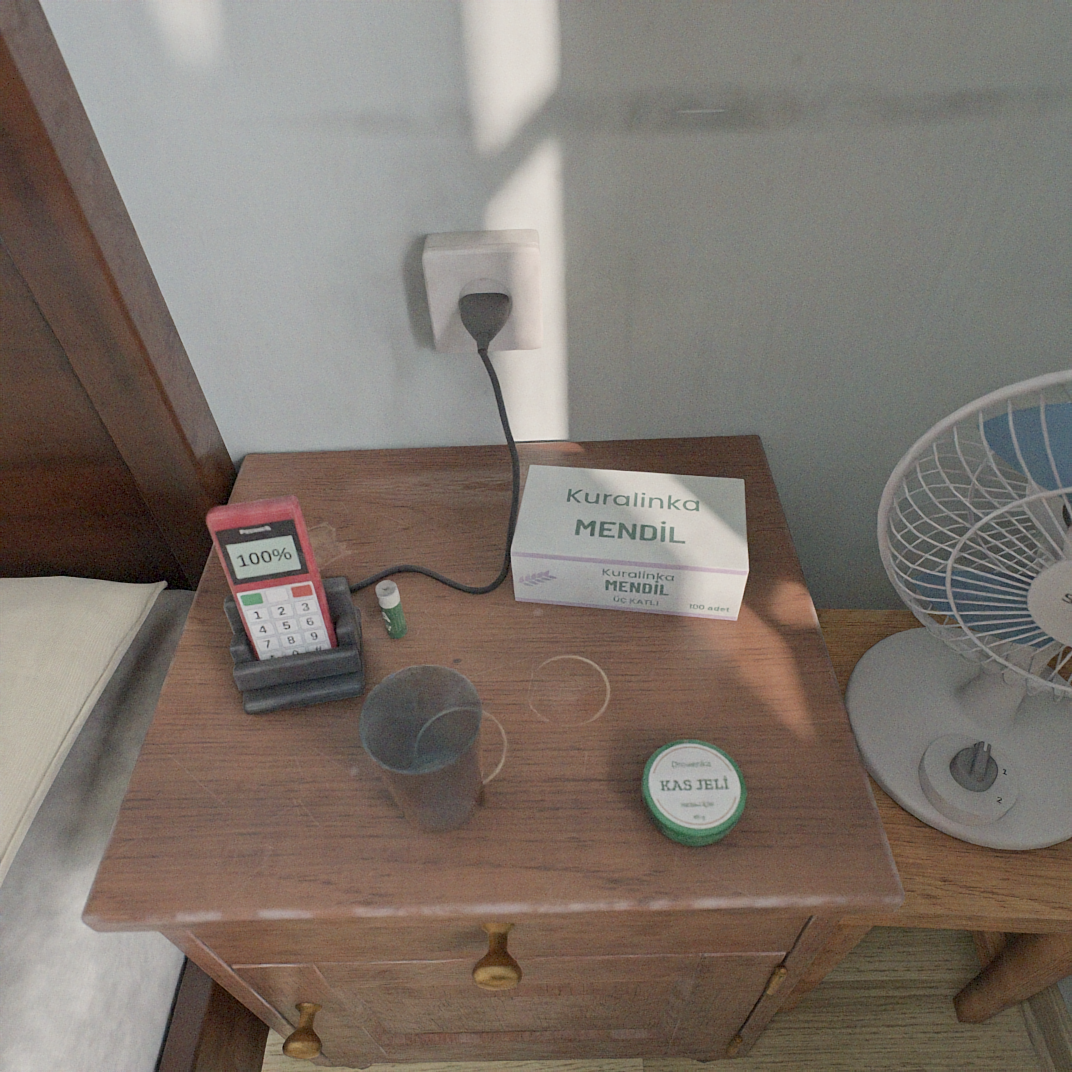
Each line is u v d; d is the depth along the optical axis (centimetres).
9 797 53.5
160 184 55.9
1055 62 50.9
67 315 54.6
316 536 64.5
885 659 73.2
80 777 62.3
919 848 63.5
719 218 58.2
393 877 45.8
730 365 67.4
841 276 61.6
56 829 59.5
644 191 56.7
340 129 53.4
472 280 58.4
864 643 76.9
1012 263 60.9
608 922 51.1
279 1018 68.1
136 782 50.5
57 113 47.4
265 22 48.9
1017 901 60.5
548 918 45.2
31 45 45.2
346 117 52.9
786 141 54.3
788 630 56.3
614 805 48.1
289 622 51.5
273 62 50.5
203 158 54.7
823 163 55.4
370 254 59.9
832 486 77.6
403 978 59.9
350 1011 66.9
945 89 52.1
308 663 52.1
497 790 49.1
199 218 57.7
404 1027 73.1
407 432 72.2
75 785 61.9
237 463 74.6
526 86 51.7
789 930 52.6
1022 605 49.0
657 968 58.7
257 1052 72.7
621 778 49.3
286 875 46.1
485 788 49.2
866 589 89.0
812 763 49.4
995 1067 88.4
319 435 72.3
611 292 62.4
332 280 61.4
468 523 64.8
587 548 55.0
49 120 46.6
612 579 55.7
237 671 51.7
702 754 47.7
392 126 53.3
